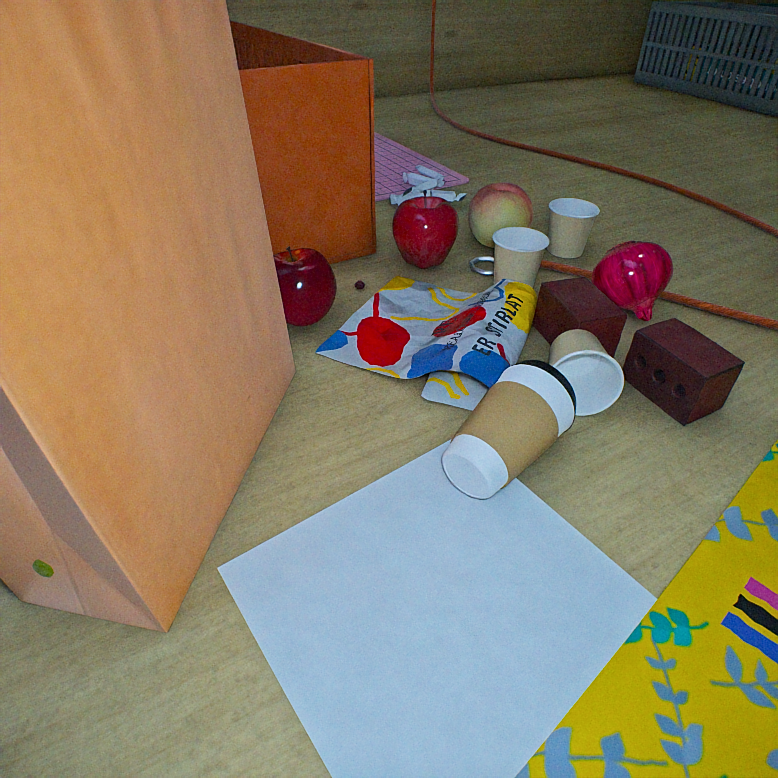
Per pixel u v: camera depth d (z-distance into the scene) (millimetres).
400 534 356
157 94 252
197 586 326
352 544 350
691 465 404
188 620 309
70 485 219
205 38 287
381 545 350
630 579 330
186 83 275
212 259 322
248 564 338
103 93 216
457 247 693
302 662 291
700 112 1327
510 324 505
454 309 565
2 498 254
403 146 1036
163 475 288
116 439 247
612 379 444
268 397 430
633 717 266
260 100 507
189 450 313
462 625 308
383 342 524
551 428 374
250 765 253
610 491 385
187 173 285
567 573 334
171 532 300
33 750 255
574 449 417
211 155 308
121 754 255
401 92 1417
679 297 583
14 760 251
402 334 536
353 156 588
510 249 560
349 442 422
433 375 478
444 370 480
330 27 1237
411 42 1352
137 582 272
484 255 676
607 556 343
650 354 448
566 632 305
